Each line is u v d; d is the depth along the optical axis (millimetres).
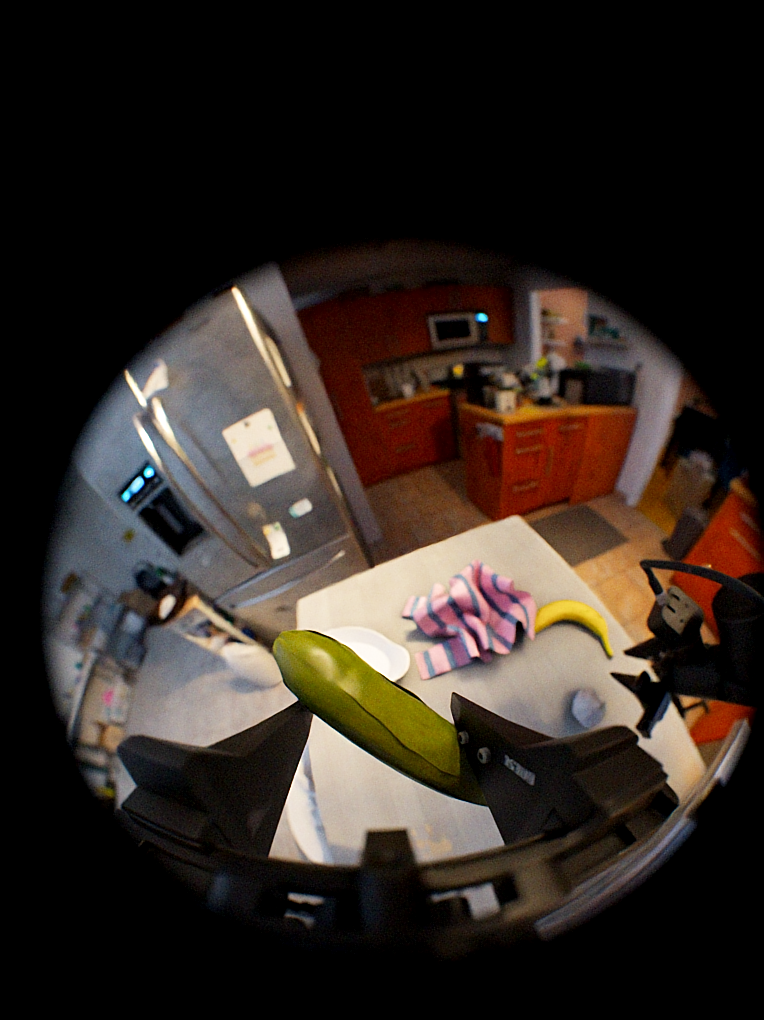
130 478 497
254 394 527
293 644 88
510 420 1131
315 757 358
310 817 490
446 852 236
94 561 1856
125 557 2429
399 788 307
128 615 2184
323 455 1098
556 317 1565
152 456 498
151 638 2333
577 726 293
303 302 1252
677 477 1312
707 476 983
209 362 385
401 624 477
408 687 401
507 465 1397
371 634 445
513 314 1511
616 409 1116
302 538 1028
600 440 1334
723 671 98
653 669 948
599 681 319
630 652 240
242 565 1011
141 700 1723
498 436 1255
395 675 379
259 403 556
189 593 1098
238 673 1251
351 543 1143
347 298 1238
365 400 1946
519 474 1479
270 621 1371
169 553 794
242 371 455
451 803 279
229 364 419
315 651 87
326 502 936
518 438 1250
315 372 982
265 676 1366
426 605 410
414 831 263
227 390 479
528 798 55
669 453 1741
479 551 542
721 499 1430
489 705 351
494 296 1336
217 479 684
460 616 443
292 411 625
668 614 133
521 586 462
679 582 1110
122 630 2207
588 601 403
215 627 1302
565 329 1802
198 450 576
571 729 293
